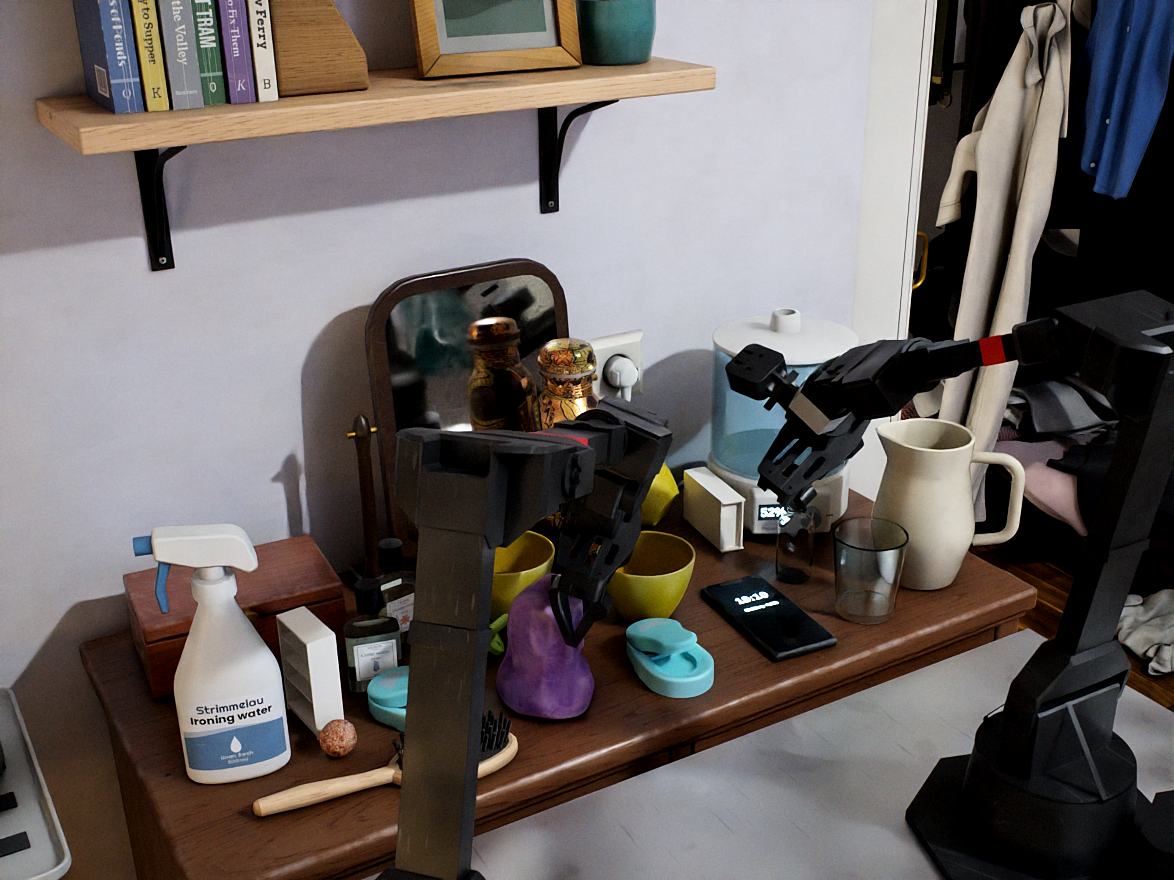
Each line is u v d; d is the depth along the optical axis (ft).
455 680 2.491
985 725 3.577
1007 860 3.420
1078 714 3.368
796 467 4.212
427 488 2.474
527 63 4.211
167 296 4.262
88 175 4.013
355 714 4.006
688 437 5.600
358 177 4.456
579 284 5.056
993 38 9.550
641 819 3.651
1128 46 8.650
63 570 4.394
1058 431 10.607
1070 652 3.255
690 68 4.277
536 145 4.760
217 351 4.410
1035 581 10.518
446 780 2.515
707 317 5.432
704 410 5.594
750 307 5.532
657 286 5.249
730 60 5.063
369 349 4.386
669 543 4.567
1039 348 3.011
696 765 3.870
